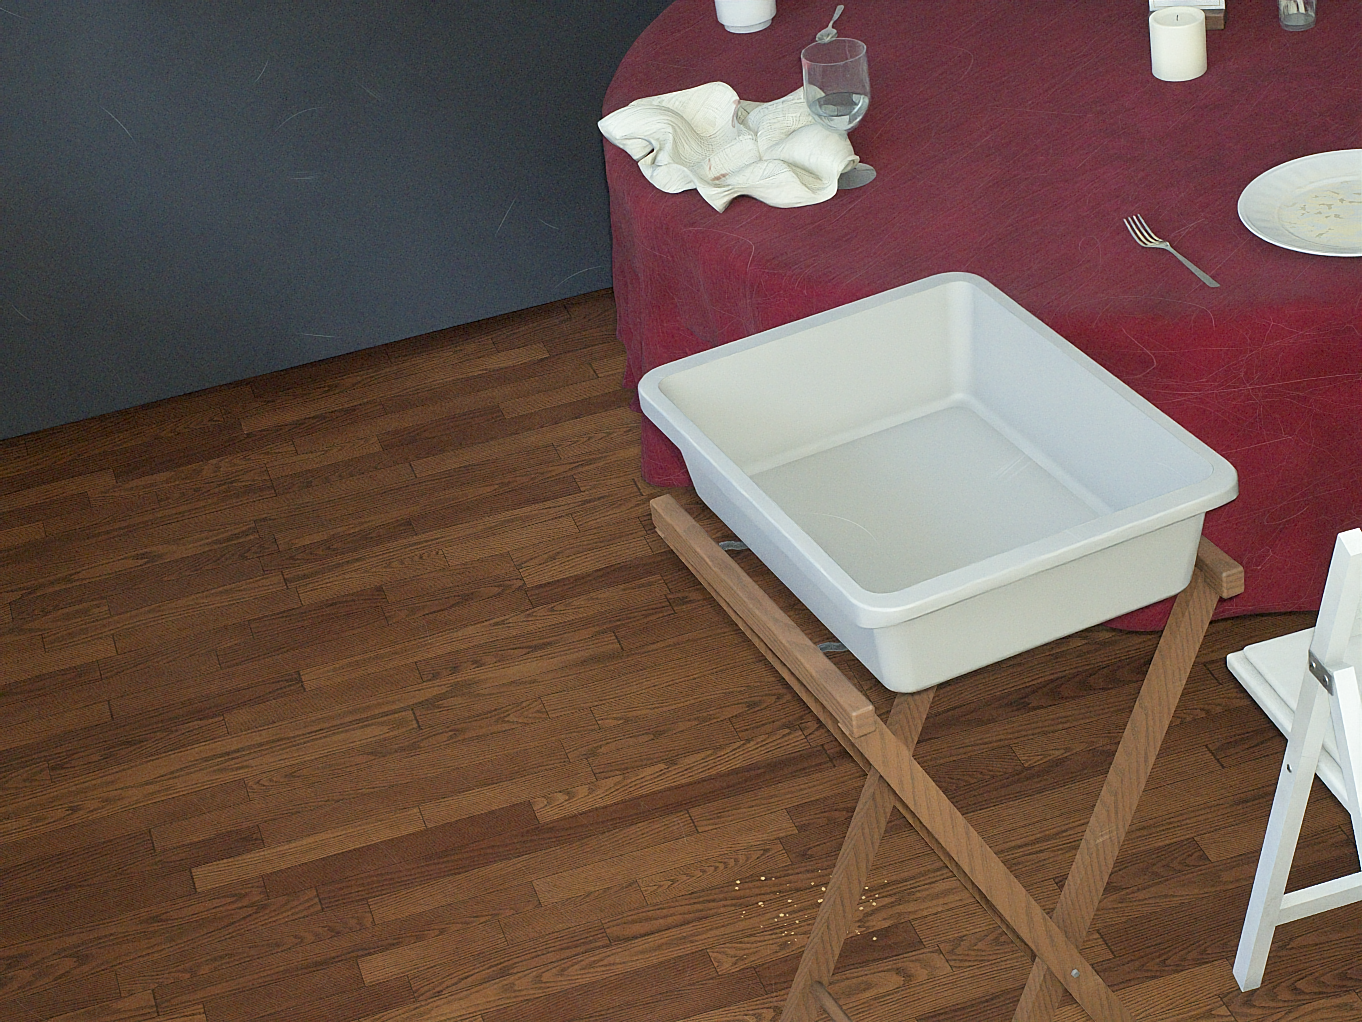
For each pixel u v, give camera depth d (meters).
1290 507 3.555
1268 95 3.927
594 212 5.032
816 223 3.786
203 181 4.818
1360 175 3.681
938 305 3.264
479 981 3.846
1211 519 3.531
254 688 4.473
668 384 3.169
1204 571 2.982
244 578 4.736
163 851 4.164
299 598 4.666
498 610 4.565
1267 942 3.568
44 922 4.065
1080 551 2.806
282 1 4.718
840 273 3.652
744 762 4.164
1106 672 4.231
